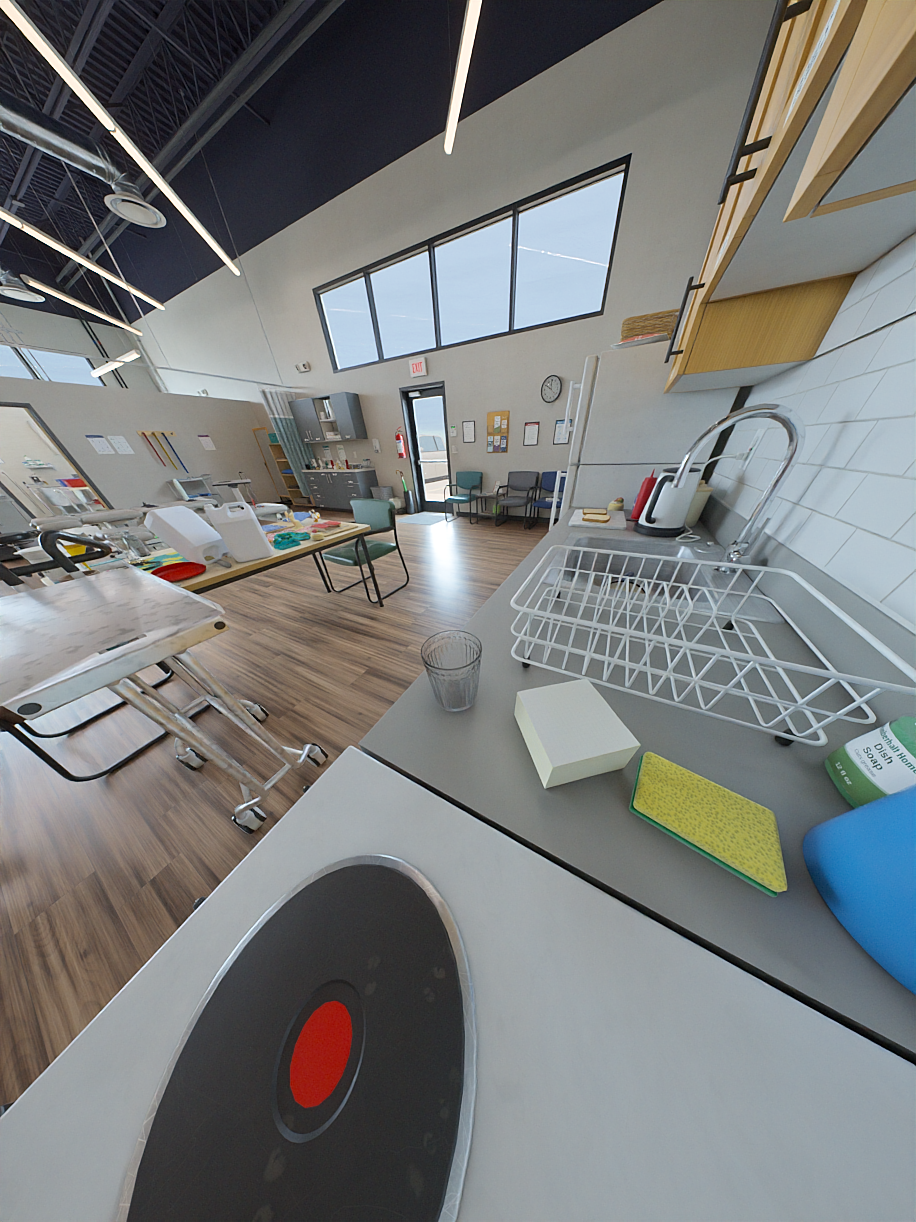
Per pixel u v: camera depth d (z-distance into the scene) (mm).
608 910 199
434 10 2527
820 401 595
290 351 5152
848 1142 126
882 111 154
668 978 171
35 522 3160
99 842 974
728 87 2140
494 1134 133
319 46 2954
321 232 3894
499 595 638
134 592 728
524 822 250
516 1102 139
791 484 617
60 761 1248
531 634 502
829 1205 115
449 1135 129
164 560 1463
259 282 4692
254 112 3357
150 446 5176
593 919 195
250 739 1323
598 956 181
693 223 2545
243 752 1265
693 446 591
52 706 426
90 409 4499
